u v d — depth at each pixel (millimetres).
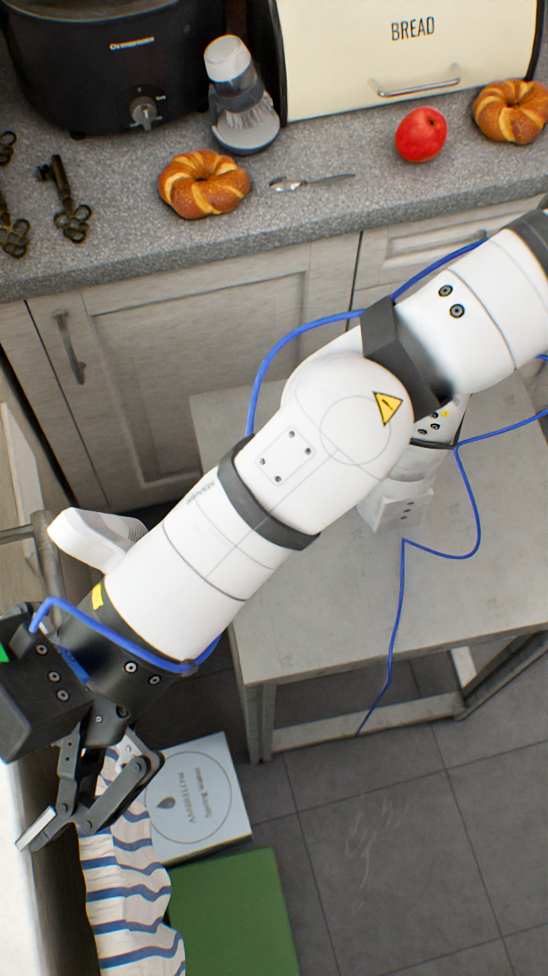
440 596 1043
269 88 1175
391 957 1555
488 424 1145
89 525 505
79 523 499
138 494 1705
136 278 1129
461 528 1081
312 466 456
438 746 1712
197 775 1396
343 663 1008
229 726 1722
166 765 1402
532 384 1747
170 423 1492
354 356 476
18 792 632
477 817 1657
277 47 1086
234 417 1143
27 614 472
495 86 1166
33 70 1069
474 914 1587
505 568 1060
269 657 1009
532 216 462
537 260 446
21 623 465
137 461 1596
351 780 1682
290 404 454
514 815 1660
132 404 1412
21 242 1080
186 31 1047
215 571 480
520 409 1155
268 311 1275
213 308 1234
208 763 1404
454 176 1137
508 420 1148
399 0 1098
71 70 1048
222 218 1101
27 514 1104
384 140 1162
